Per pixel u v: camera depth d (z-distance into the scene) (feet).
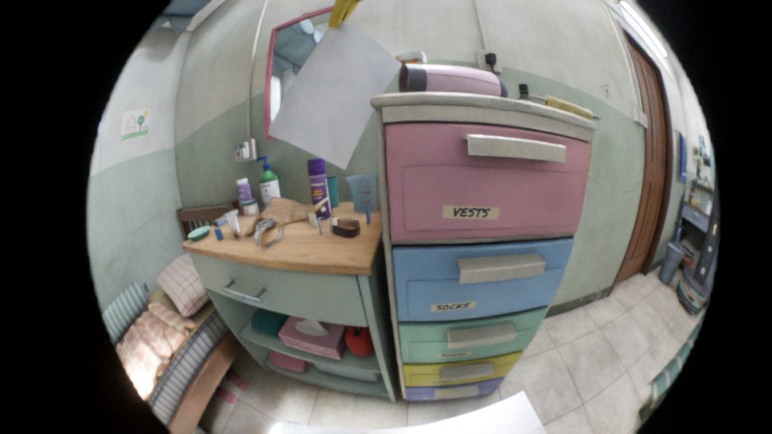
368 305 1.134
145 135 1.022
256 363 2.080
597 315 2.399
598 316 2.362
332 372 2.001
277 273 1.098
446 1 1.318
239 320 1.759
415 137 0.785
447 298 1.058
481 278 0.877
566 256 0.942
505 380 1.944
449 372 1.316
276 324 1.829
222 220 1.629
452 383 1.498
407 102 0.726
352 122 0.831
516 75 1.629
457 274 1.005
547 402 1.322
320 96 0.711
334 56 0.682
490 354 1.283
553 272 0.977
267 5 1.193
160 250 1.754
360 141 2.030
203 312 1.490
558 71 1.499
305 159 2.118
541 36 1.334
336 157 0.825
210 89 1.684
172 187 2.147
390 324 1.846
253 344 1.876
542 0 1.007
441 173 0.825
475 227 0.901
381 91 0.879
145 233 1.341
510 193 0.834
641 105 1.215
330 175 2.175
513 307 1.079
